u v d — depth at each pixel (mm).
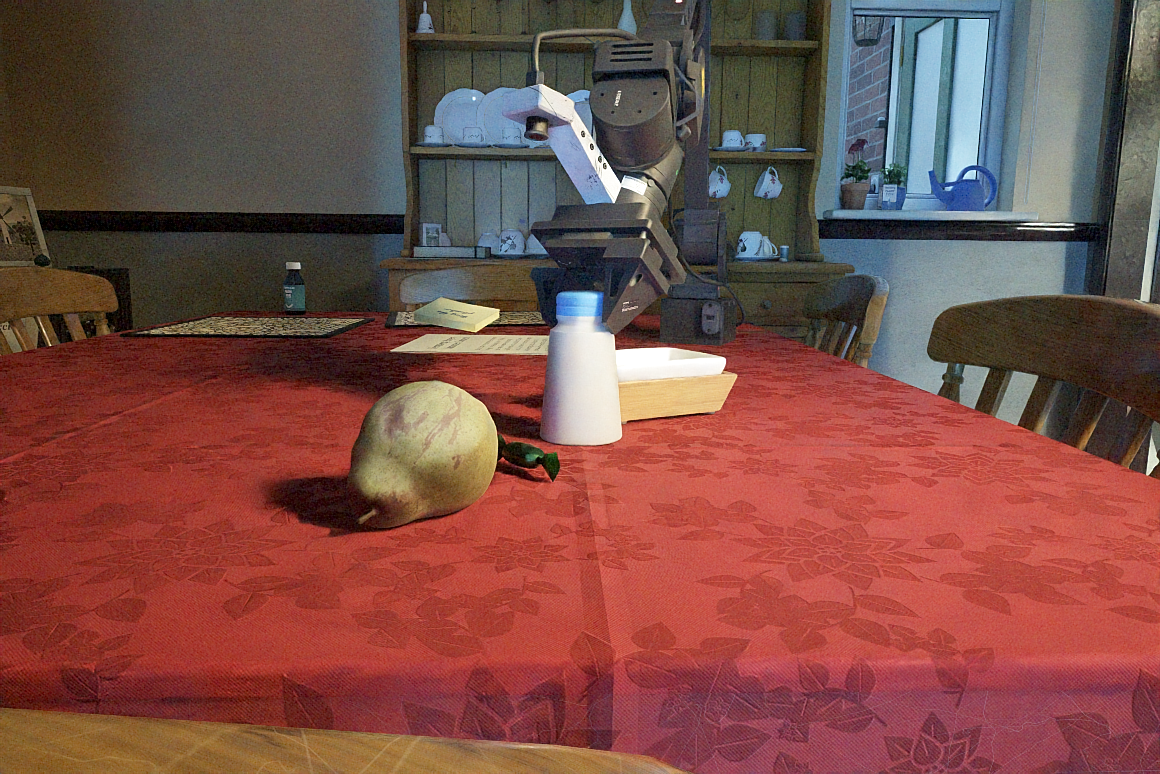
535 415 706
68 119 2709
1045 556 391
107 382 850
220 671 283
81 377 879
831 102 2786
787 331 2443
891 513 453
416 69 2689
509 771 98
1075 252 2899
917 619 323
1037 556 391
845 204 2881
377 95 2731
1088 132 2833
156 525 421
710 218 1182
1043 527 433
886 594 346
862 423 688
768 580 360
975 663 293
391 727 290
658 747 295
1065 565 380
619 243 582
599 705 291
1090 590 353
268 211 2779
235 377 890
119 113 2711
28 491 476
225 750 92
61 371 919
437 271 1916
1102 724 300
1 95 2657
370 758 95
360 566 370
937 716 297
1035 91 2804
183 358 1033
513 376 917
